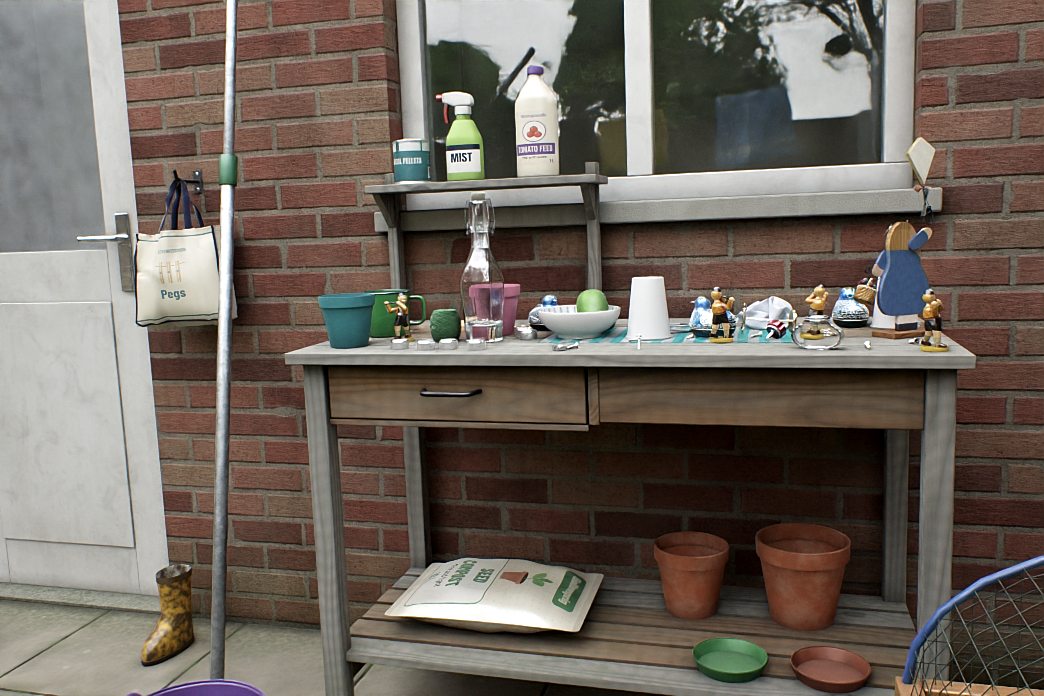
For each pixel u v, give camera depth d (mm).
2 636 2470
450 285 2201
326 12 2192
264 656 2294
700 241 2025
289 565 2436
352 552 2378
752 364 1475
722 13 3353
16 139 3045
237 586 2492
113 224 2546
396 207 2155
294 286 2317
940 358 1396
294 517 2412
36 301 2655
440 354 1622
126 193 2521
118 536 2682
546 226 2116
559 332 1740
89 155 3134
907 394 1454
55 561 2770
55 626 2520
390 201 2128
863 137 3280
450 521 2288
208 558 2505
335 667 1806
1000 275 1869
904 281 1597
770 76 3338
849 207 1898
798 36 3293
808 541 1946
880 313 1730
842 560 1799
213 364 2415
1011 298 1870
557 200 2182
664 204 2001
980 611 1970
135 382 2599
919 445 1958
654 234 2051
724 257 2015
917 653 1124
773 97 3345
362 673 2187
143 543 2670
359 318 1734
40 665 2292
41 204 3150
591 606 1987
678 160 3469
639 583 2102
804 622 1826
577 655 1767
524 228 2131
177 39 2312
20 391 2708
